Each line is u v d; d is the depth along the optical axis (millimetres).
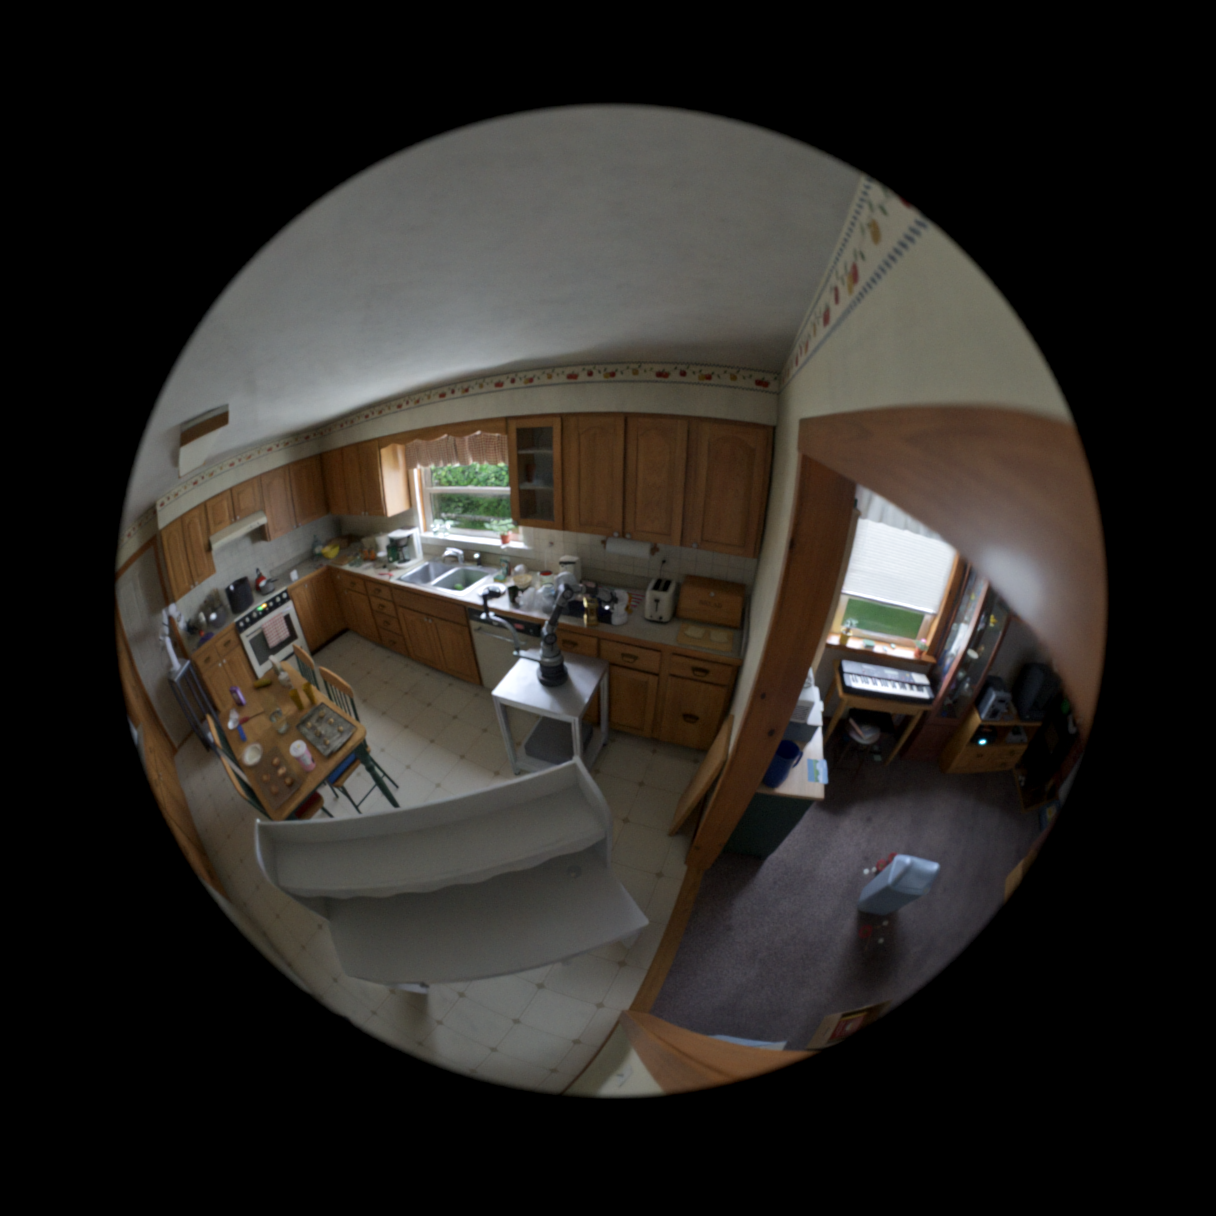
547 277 560
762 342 1012
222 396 445
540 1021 740
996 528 88
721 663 2028
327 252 176
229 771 861
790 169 95
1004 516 80
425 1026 478
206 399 357
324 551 3318
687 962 1111
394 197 126
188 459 586
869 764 2155
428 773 2174
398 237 241
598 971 1083
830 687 2367
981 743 1577
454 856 799
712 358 1487
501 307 738
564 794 1043
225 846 836
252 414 906
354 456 2751
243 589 2149
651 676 2226
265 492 2361
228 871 647
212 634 1791
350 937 569
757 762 1166
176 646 1469
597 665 2169
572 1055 514
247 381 494
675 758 2427
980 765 1598
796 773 1429
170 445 363
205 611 1885
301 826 638
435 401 2201
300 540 3202
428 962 611
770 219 239
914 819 1583
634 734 2637
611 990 970
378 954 557
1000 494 81
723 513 1932
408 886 681
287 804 1000
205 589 1911
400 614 2933
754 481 1793
